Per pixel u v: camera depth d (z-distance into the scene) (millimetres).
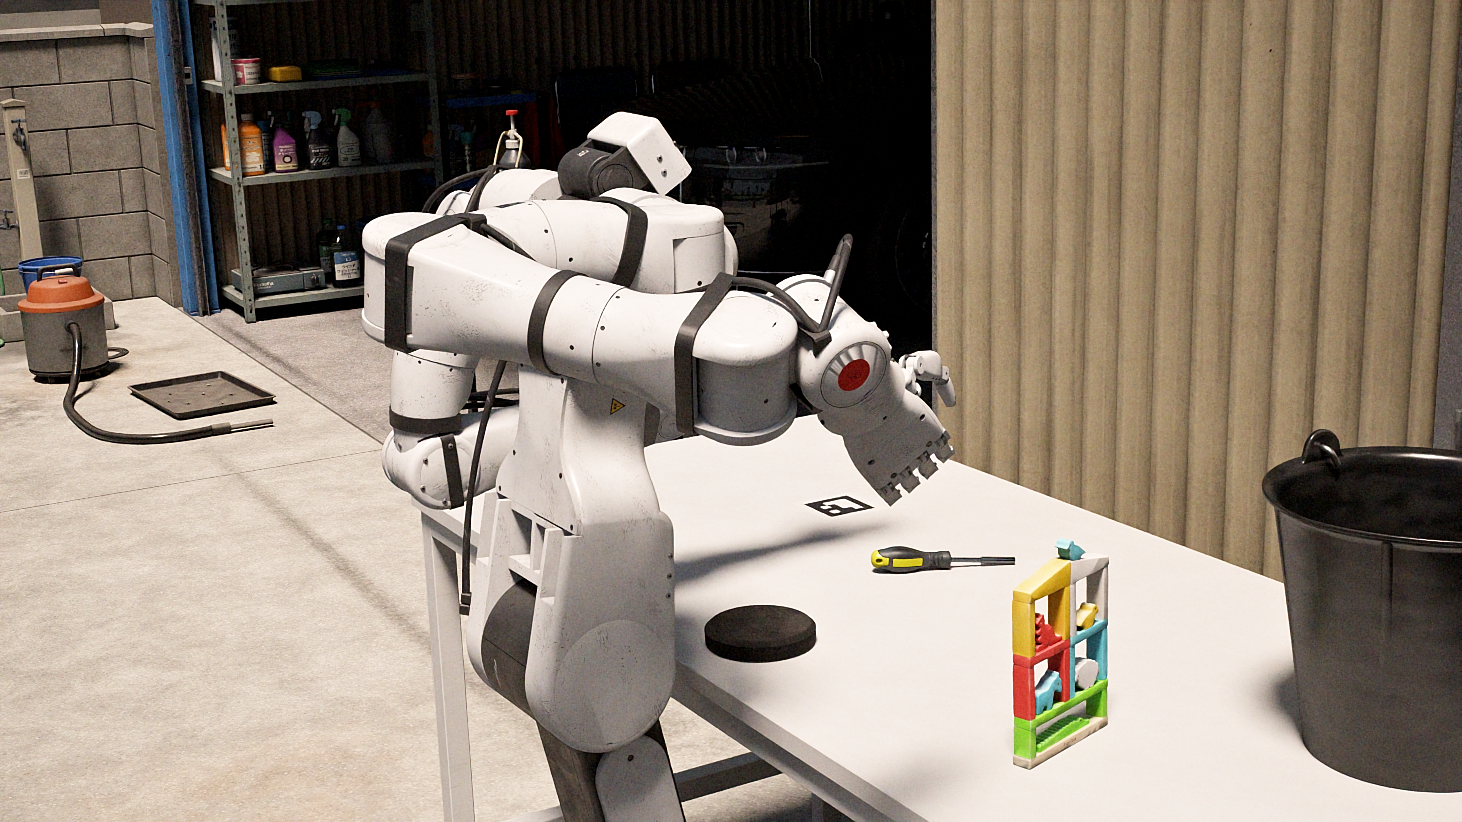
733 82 8035
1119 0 2690
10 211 8134
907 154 7123
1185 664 2147
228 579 4921
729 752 3827
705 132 7284
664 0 9151
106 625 4625
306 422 6428
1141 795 1839
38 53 8203
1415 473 1991
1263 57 2462
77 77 8300
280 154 7995
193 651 4443
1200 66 2545
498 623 2039
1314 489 1974
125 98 8416
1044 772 1893
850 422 1531
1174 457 2735
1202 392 2646
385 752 3875
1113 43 2714
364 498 5570
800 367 1481
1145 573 2437
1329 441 1981
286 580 4900
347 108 8515
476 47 8746
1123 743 1952
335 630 4546
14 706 4161
